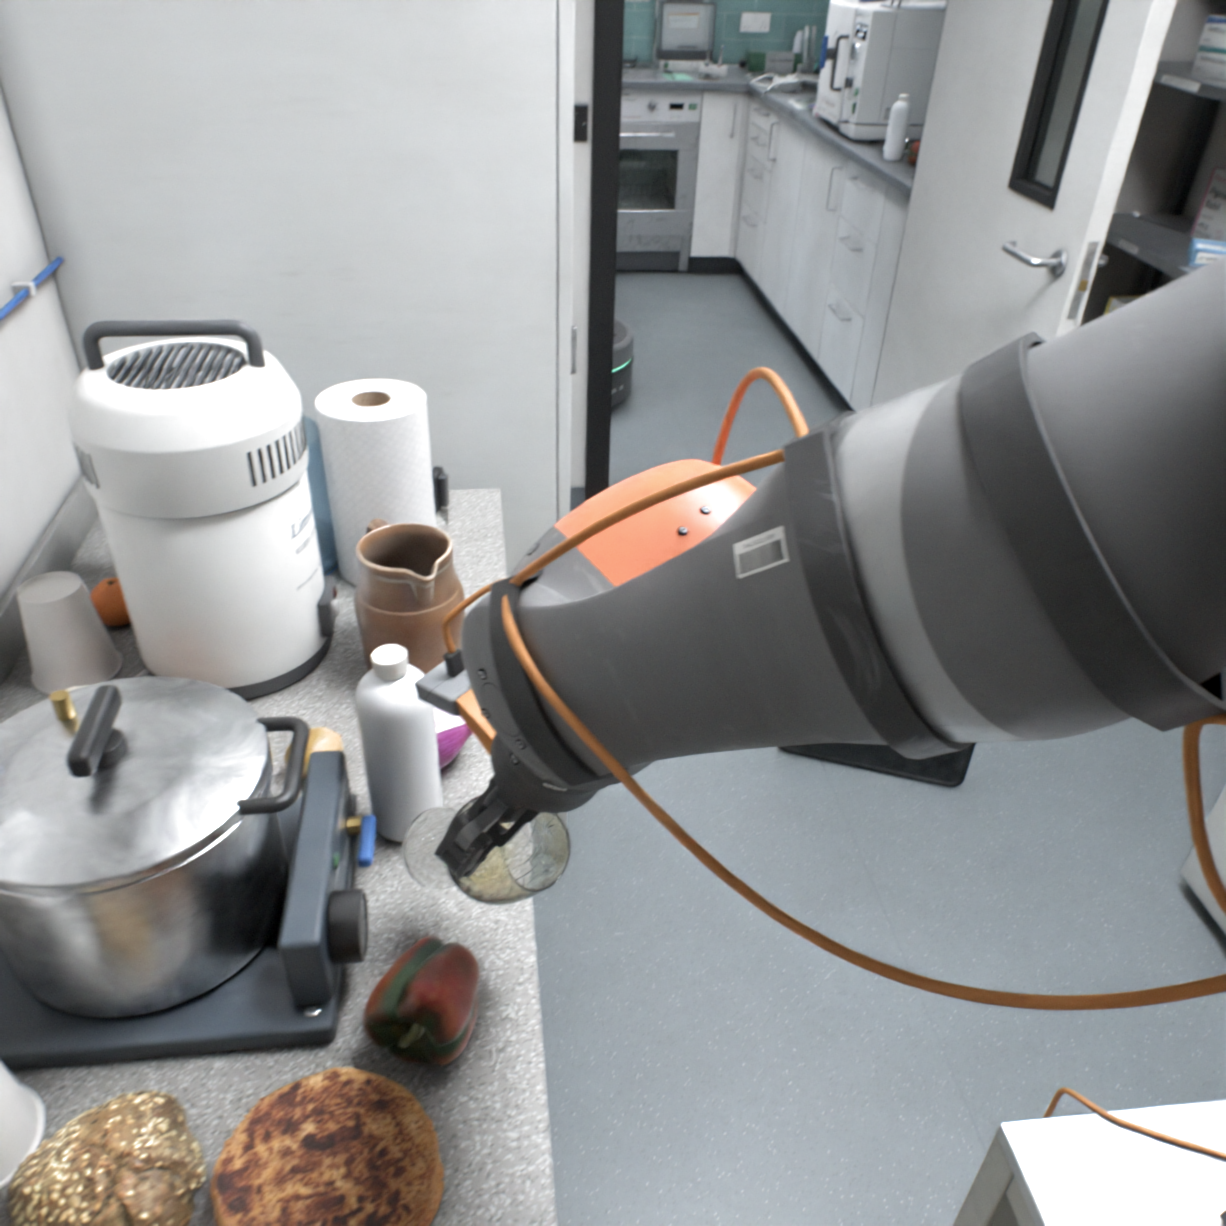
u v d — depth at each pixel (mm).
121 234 1315
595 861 2097
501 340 1454
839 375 3887
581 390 3032
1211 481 293
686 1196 1560
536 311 1436
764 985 1869
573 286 2852
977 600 316
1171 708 324
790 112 4259
